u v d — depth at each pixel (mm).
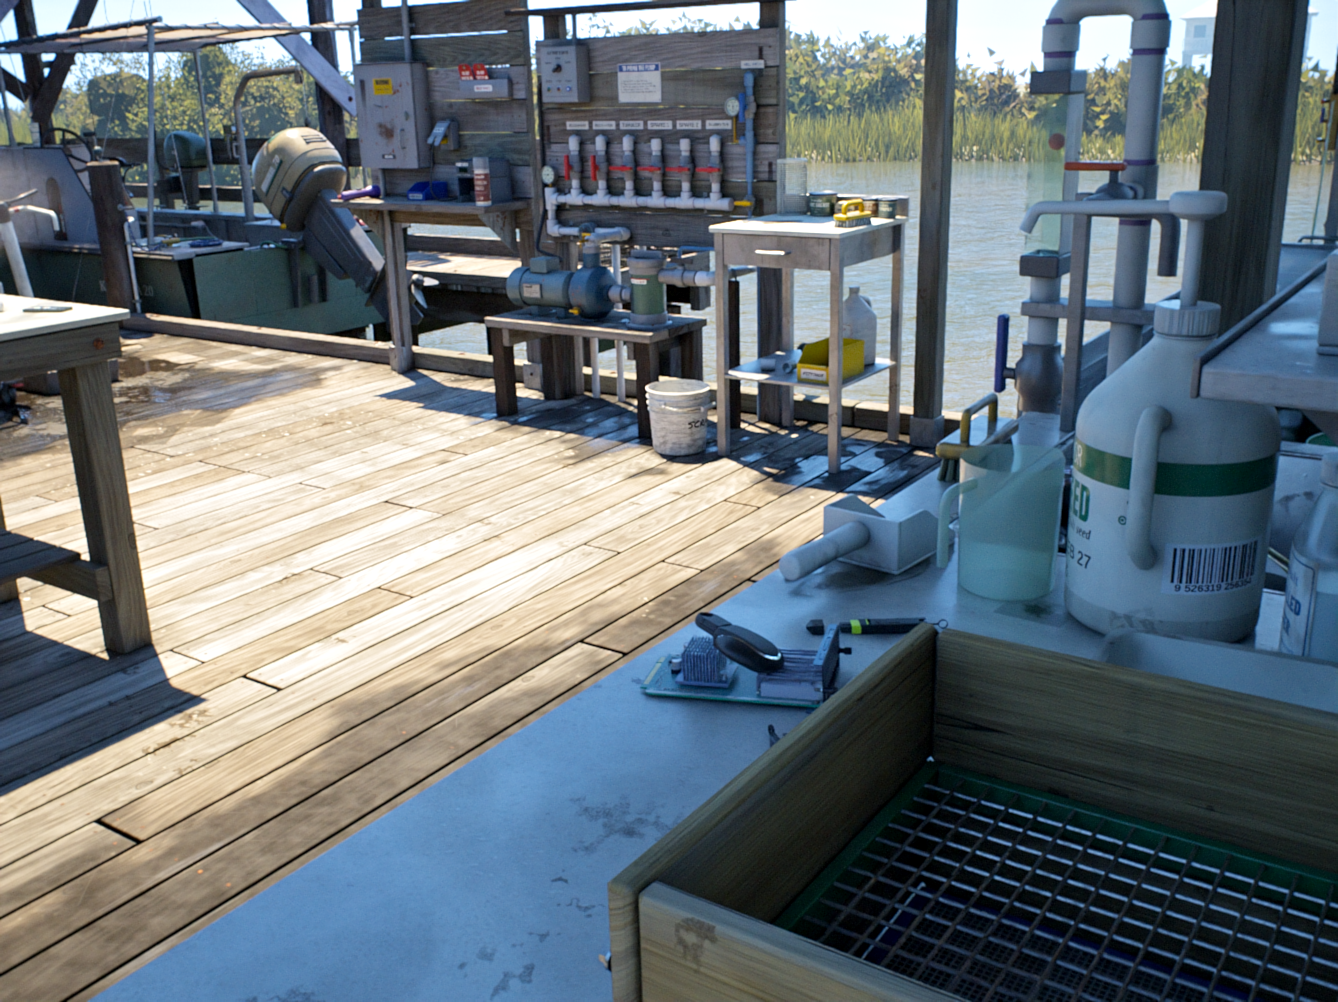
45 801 2601
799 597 1161
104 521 3166
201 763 2730
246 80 9445
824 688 939
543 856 782
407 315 6437
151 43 7714
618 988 481
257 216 9900
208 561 3911
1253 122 1564
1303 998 508
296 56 10688
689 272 4980
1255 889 575
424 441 5185
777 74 4858
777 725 932
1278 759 586
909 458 4764
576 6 5098
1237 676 884
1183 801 618
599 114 5354
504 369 5473
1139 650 914
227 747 2794
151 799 2596
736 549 3891
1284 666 868
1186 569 1009
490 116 5731
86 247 8174
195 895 2280
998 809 665
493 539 4033
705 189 5164
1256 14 1532
